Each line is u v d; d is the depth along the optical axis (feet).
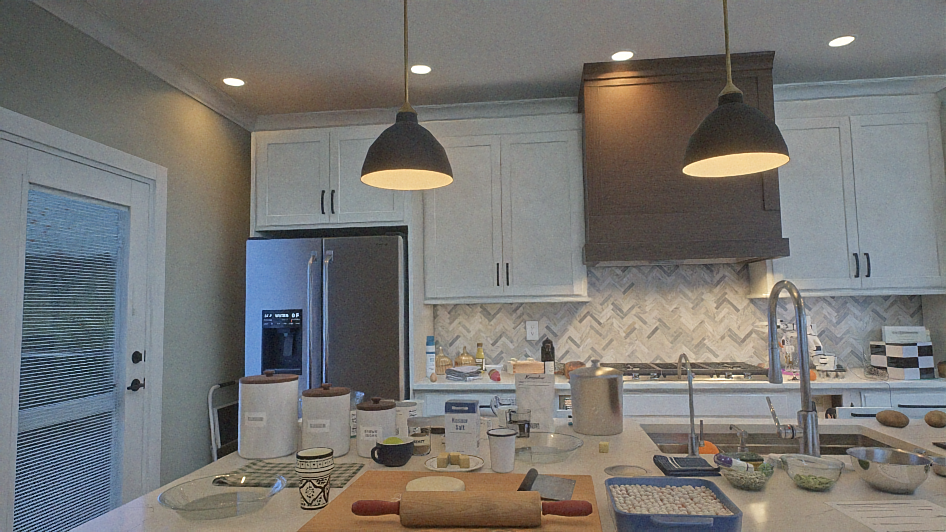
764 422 6.618
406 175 5.919
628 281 12.382
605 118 10.919
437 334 12.767
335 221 11.100
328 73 11.103
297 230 12.009
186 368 10.875
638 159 10.789
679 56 10.642
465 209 11.879
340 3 8.579
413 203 11.125
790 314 11.954
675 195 10.660
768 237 10.389
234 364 12.565
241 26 9.213
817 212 11.084
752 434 6.558
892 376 10.060
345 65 10.755
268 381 5.415
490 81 11.648
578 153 11.740
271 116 13.365
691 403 5.143
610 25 9.412
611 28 9.515
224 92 11.956
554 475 4.490
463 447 5.409
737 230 10.460
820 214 11.075
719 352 12.057
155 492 4.454
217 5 8.570
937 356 11.266
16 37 7.505
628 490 3.854
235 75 11.113
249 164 13.461
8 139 7.351
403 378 10.605
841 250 10.981
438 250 11.878
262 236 11.654
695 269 12.242
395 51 10.211
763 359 11.946
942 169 10.923
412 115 5.470
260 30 9.356
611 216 10.739
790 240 11.101
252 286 10.801
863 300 11.813
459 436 5.426
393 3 8.608
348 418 5.540
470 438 5.401
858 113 11.153
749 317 12.042
